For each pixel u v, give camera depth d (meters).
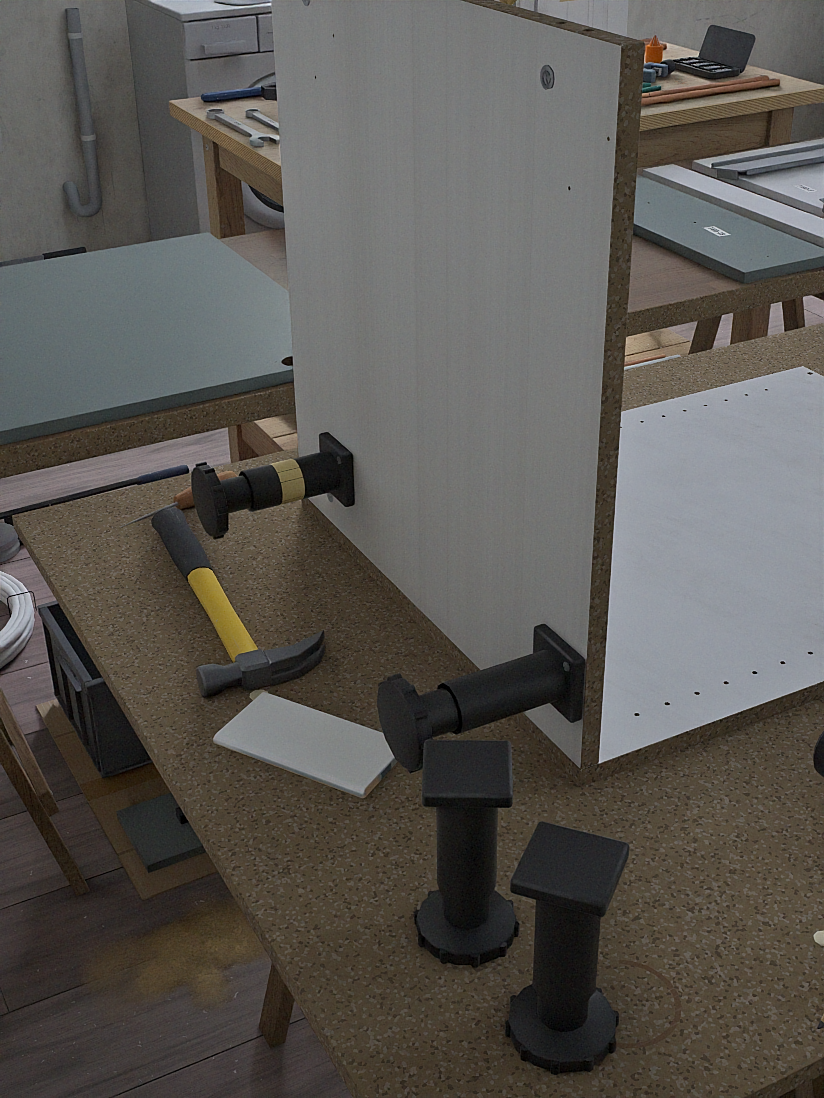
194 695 1.286
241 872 1.087
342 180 1.284
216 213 2.946
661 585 1.402
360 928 1.034
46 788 2.034
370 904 1.055
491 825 0.965
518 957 1.007
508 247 1.054
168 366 1.851
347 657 1.335
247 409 1.820
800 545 1.466
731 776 1.176
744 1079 0.914
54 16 4.239
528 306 1.050
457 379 1.180
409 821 1.134
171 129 4.125
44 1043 1.901
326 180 1.315
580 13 4.380
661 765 1.190
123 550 1.515
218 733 1.224
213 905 2.118
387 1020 0.960
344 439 1.432
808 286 2.187
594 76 0.907
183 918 2.096
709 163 2.660
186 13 3.830
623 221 0.934
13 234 4.467
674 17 5.255
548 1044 0.922
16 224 4.458
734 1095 0.904
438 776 0.947
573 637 1.113
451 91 1.072
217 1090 1.831
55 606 2.469
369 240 1.265
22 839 2.251
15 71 4.256
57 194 4.477
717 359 1.940
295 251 1.425
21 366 1.859
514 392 1.100
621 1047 0.937
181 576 1.467
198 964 2.017
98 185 4.461
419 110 1.124
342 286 1.343
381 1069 0.926
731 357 1.945
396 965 1.003
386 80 1.161
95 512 1.590
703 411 1.752
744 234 2.285
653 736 1.195
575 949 0.885
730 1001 0.970
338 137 1.269
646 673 1.273
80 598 1.433
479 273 1.103
